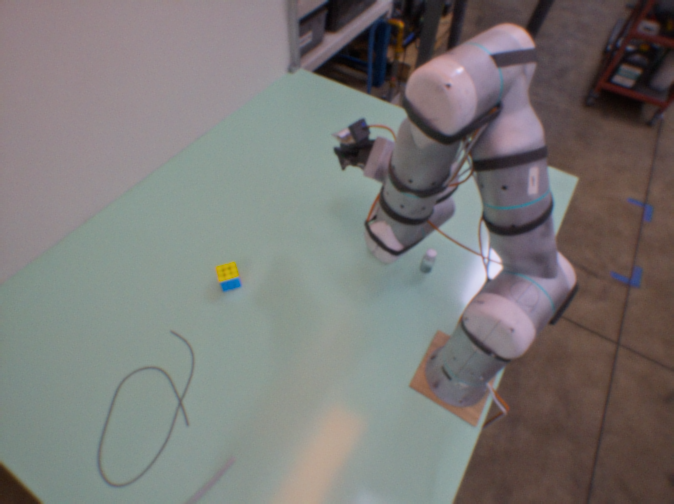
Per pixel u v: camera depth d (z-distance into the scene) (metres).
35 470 0.855
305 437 0.917
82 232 1.228
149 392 0.960
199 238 1.234
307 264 1.196
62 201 1.155
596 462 1.611
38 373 0.974
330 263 1.201
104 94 1.116
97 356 1.005
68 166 1.122
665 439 1.675
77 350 1.012
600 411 1.730
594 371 1.835
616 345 1.920
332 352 1.038
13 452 0.873
